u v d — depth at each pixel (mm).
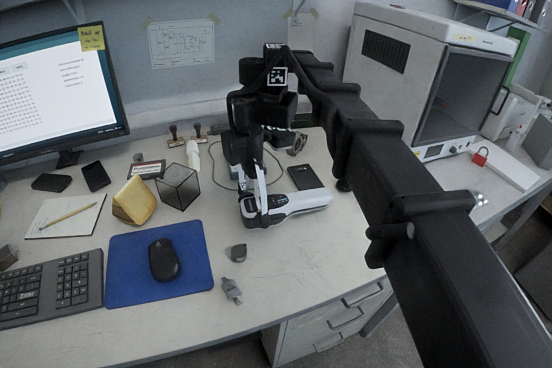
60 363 342
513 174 820
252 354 1029
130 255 528
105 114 650
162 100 847
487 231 1329
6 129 539
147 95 814
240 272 525
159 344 400
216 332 428
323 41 922
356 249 579
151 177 721
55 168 745
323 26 882
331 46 947
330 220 643
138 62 735
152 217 620
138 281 484
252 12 768
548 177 855
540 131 913
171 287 482
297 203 603
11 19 493
